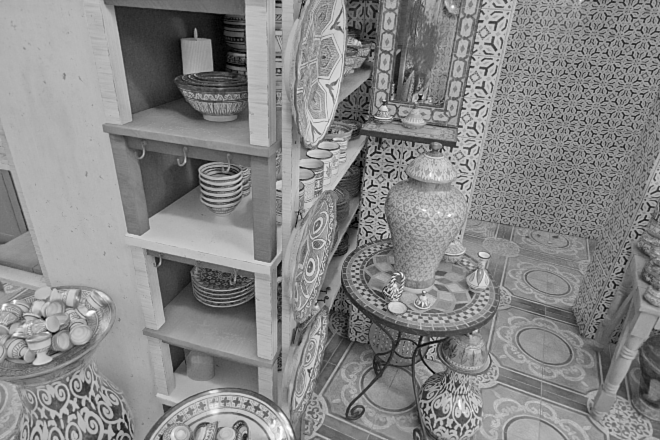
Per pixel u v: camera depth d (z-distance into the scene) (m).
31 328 0.980
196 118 1.001
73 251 1.158
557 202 3.432
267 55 0.772
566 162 3.281
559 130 3.197
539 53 3.017
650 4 2.737
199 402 1.058
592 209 3.381
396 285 1.509
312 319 1.135
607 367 2.273
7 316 1.008
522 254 3.222
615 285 2.282
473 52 1.575
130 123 0.935
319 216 1.082
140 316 1.200
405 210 1.377
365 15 1.808
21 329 0.993
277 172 1.411
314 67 0.873
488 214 3.626
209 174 1.148
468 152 1.736
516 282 2.903
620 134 3.100
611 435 1.919
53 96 0.952
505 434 1.895
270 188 0.895
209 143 0.868
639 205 2.084
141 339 1.244
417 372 2.176
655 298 1.655
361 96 1.960
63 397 1.055
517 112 3.222
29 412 1.065
